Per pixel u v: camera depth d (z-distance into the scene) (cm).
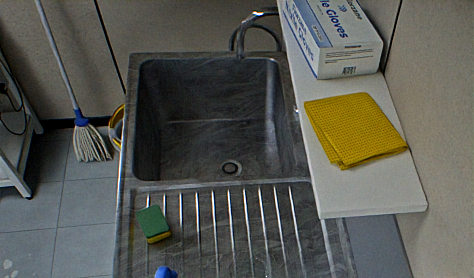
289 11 79.1
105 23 191.7
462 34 51.3
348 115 71.2
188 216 120.8
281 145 165.9
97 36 196.0
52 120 229.0
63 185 218.7
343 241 120.8
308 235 124.8
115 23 192.9
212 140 170.4
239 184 128.8
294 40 80.1
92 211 214.7
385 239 87.4
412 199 66.6
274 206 127.4
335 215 64.0
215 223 121.0
